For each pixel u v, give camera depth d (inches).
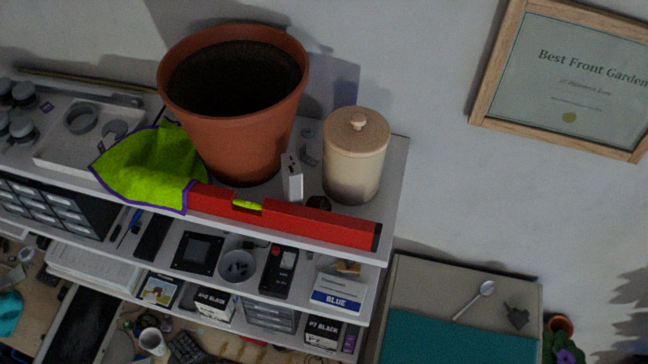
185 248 38.51
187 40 26.73
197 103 28.25
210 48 27.68
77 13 30.78
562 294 44.96
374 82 30.00
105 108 33.40
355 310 35.26
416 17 25.49
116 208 39.76
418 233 42.35
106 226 38.62
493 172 33.75
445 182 35.96
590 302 44.99
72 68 35.72
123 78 35.31
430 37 26.30
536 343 38.72
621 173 30.33
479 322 40.33
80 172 29.32
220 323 45.68
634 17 21.49
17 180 34.15
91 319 52.89
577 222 35.69
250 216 27.55
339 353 44.58
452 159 33.78
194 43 27.20
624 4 21.15
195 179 27.64
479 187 35.43
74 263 46.51
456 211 38.47
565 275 42.10
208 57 27.77
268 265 37.34
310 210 26.63
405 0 24.82
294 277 37.43
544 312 48.81
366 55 28.46
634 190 31.21
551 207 35.10
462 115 30.30
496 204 36.50
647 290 40.85
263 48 27.88
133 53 32.87
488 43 25.57
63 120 31.85
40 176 29.95
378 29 26.76
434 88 29.15
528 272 43.17
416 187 37.30
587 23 21.87
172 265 37.50
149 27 30.55
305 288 36.88
